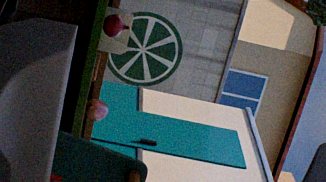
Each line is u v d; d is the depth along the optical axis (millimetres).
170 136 5840
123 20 2268
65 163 828
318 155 129
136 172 830
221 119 6467
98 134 5558
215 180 5362
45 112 147
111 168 832
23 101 133
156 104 6423
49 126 153
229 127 6344
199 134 6011
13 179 145
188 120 6269
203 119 6369
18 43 140
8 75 122
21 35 146
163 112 6297
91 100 2350
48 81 141
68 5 2407
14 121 132
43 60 134
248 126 6469
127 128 5783
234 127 6371
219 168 5561
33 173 155
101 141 5501
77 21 2433
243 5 8033
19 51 135
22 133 139
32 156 150
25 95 133
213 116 6486
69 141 814
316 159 127
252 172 5632
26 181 153
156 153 5540
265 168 5713
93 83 2537
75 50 2478
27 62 130
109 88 6499
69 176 837
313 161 127
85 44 2470
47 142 156
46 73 138
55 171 833
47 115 149
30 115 139
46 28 157
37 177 159
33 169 154
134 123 5902
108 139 5521
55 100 150
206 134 6045
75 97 2557
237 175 5523
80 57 2490
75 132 2175
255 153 5973
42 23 161
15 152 139
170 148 5638
